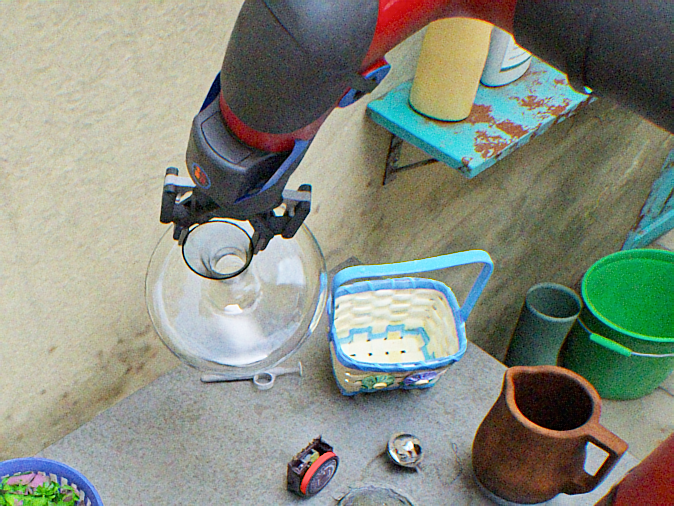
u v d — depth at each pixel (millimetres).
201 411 1351
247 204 756
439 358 1225
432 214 1623
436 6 616
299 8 562
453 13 639
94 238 1137
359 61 592
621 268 2149
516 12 591
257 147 673
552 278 2176
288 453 1290
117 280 1218
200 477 1281
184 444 1318
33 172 1009
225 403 1355
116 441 1334
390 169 1433
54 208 1063
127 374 1380
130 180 1108
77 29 925
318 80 589
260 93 612
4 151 967
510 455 1119
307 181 1331
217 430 1327
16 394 1250
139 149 1084
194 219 828
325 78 588
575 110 1251
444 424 1292
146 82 1023
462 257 1162
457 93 1210
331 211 1422
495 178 1674
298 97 603
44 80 940
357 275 1162
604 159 1899
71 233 1107
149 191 1141
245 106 632
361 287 1303
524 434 1082
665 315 2186
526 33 593
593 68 561
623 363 2062
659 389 2196
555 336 1981
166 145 1107
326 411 1327
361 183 1420
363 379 1263
